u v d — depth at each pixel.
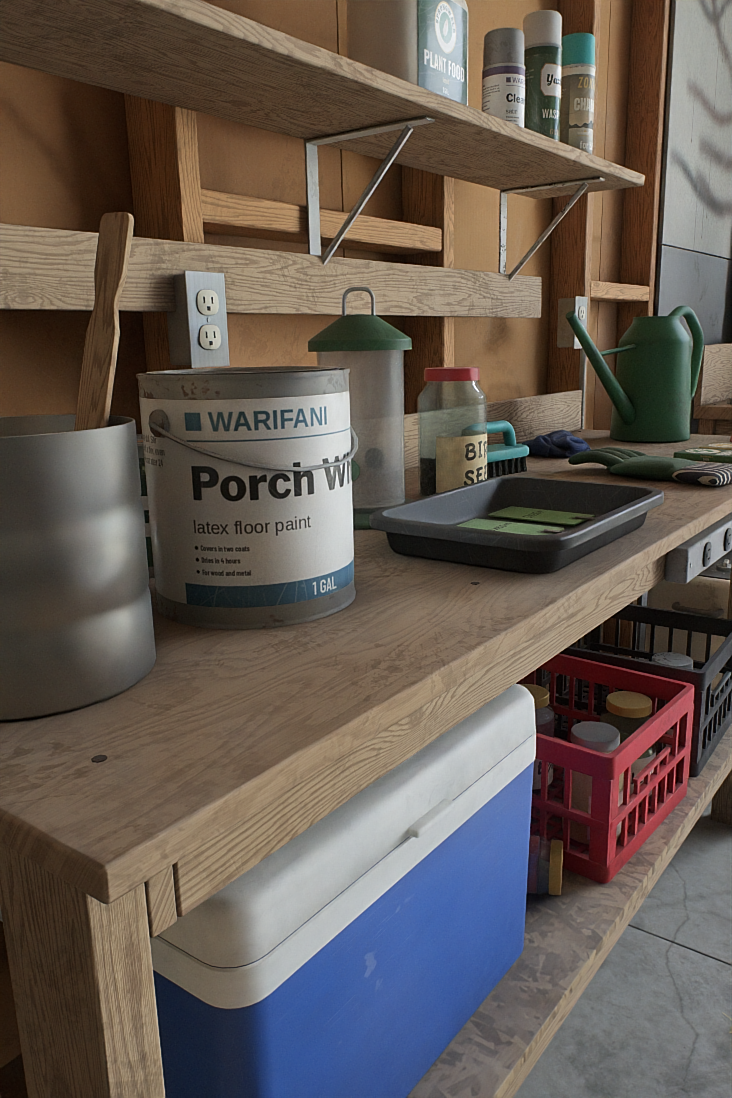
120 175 1.051
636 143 2.253
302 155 1.301
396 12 1.064
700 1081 1.256
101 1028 0.450
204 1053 0.684
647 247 2.291
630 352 1.694
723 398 2.481
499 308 1.622
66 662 0.499
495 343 1.849
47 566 0.483
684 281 2.492
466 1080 0.912
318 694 0.526
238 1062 0.673
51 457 0.473
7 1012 1.072
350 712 0.499
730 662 1.759
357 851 0.749
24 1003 0.498
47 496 0.475
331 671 0.562
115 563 0.515
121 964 0.455
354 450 0.688
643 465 1.252
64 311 1.013
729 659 1.759
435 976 0.904
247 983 0.654
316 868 0.705
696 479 1.206
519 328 1.928
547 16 1.368
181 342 1.013
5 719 0.493
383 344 0.962
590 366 2.274
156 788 0.419
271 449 0.622
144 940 0.466
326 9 1.303
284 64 0.850
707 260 2.641
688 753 1.449
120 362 1.085
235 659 0.587
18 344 0.972
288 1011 0.697
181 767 0.439
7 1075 0.932
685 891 1.685
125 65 0.842
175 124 1.000
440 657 0.582
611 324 2.353
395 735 0.646
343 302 1.007
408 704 0.532
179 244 0.999
